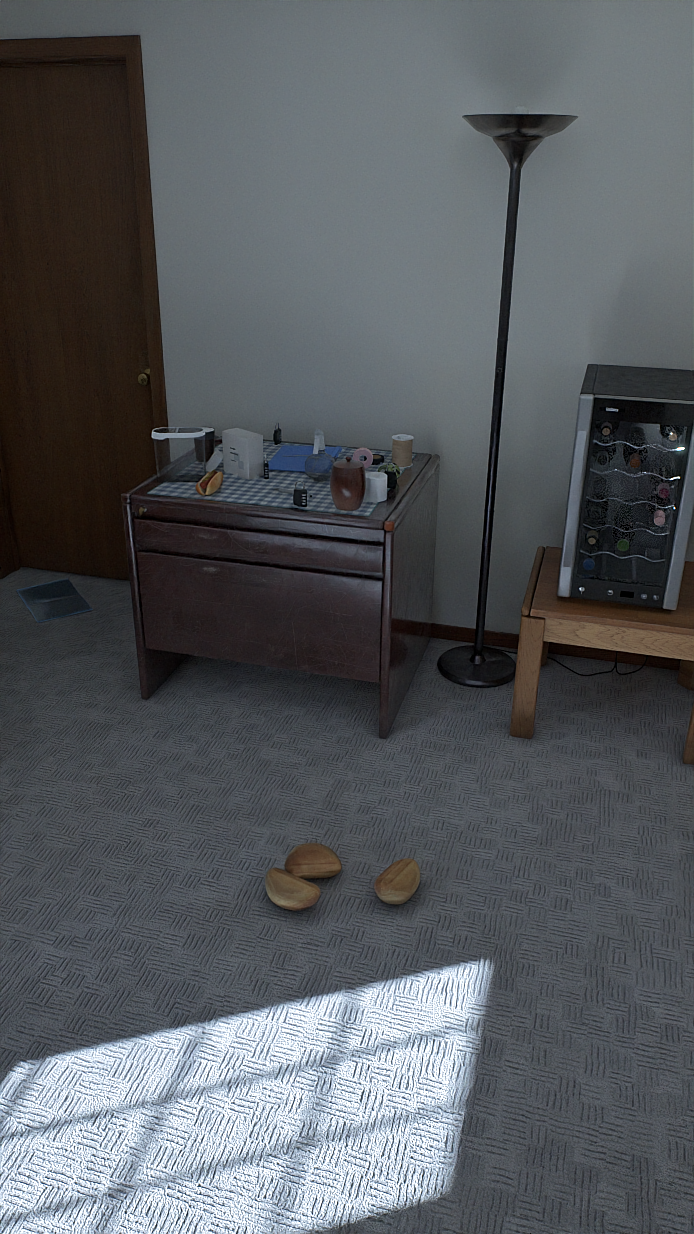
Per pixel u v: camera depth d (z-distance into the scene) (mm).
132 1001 2129
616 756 3022
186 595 3090
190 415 3663
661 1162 1792
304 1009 2114
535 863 2559
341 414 3492
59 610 3951
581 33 2791
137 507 3002
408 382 3372
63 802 2786
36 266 3717
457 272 3171
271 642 3074
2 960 2235
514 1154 1806
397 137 3048
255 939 2303
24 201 3619
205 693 3359
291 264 3313
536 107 2904
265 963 2234
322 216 3216
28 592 4116
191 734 3120
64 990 2156
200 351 3542
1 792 2827
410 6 2884
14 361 3920
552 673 3508
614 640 2889
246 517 2909
